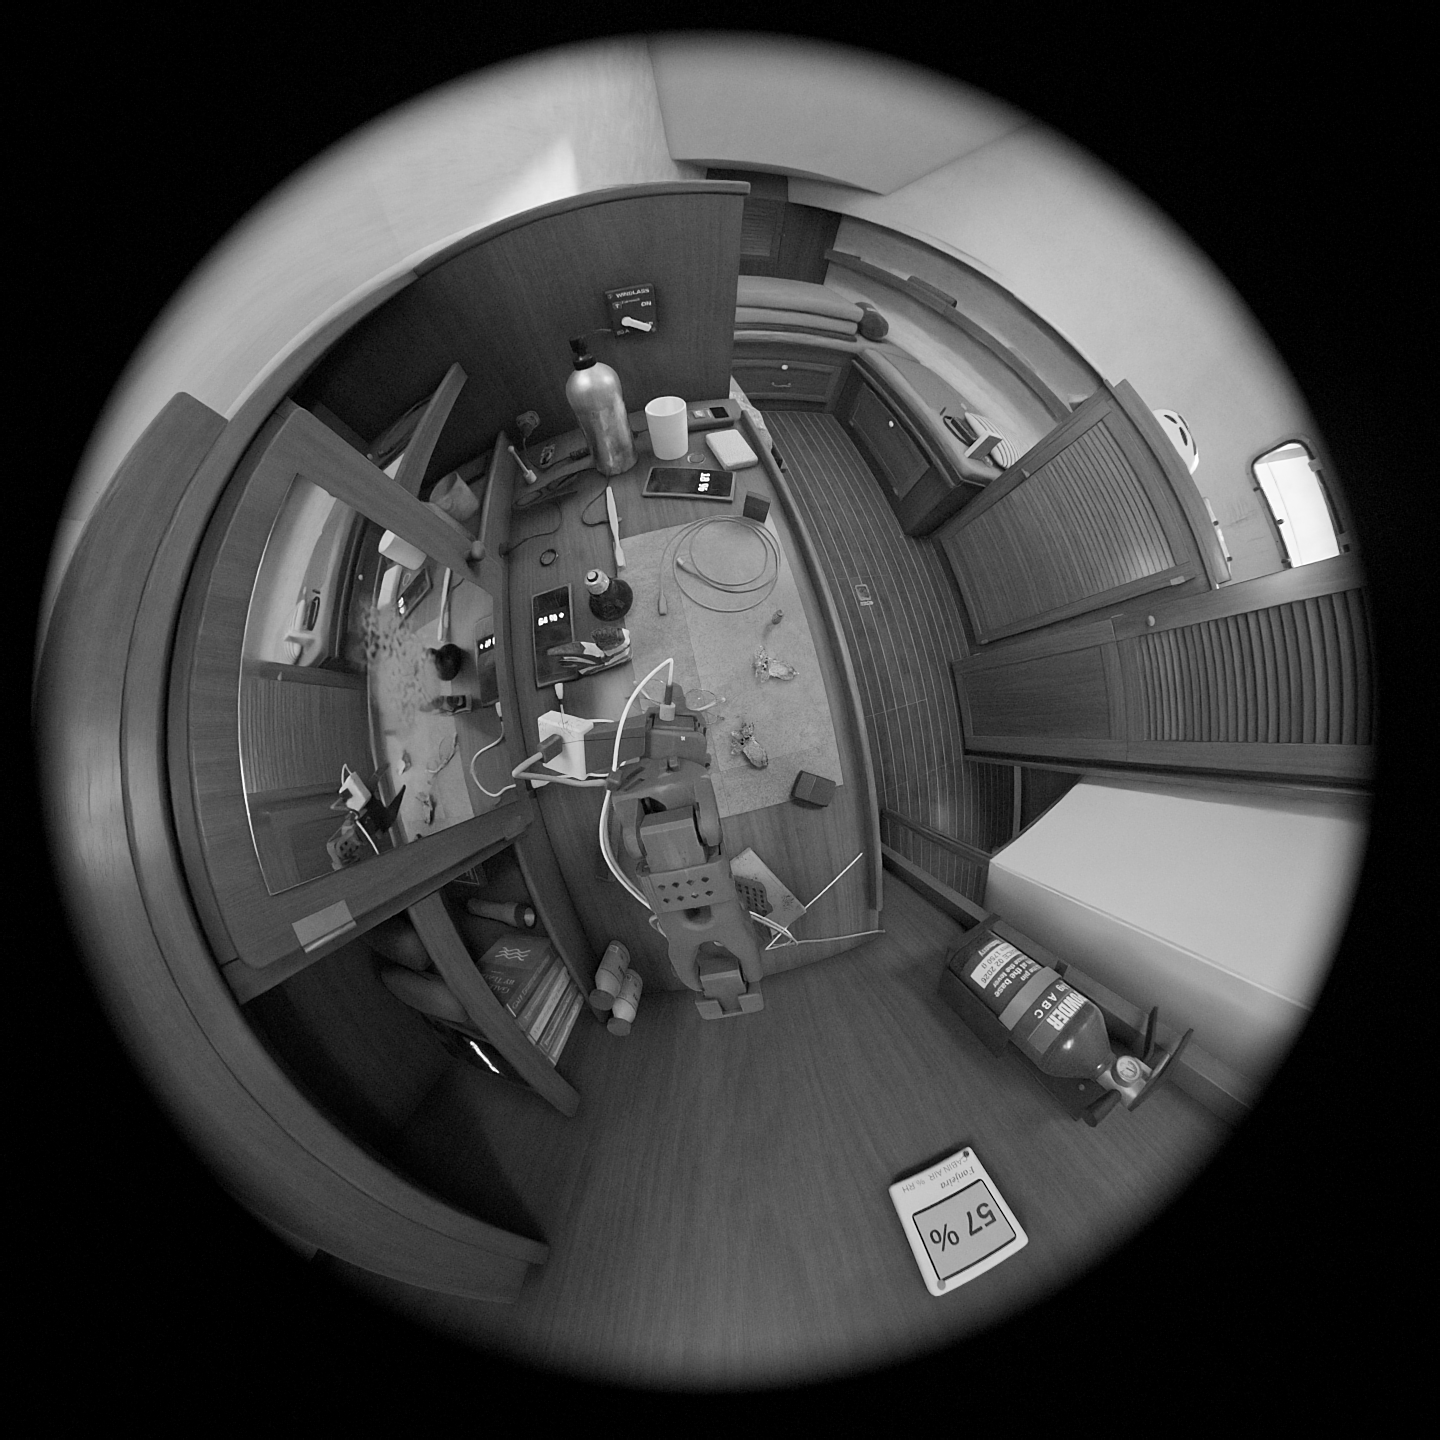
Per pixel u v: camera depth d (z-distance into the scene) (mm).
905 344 704
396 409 181
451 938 176
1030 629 797
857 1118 108
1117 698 356
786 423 1305
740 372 983
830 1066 199
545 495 430
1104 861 234
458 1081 132
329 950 54
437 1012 134
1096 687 441
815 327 671
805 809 441
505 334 172
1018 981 132
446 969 149
